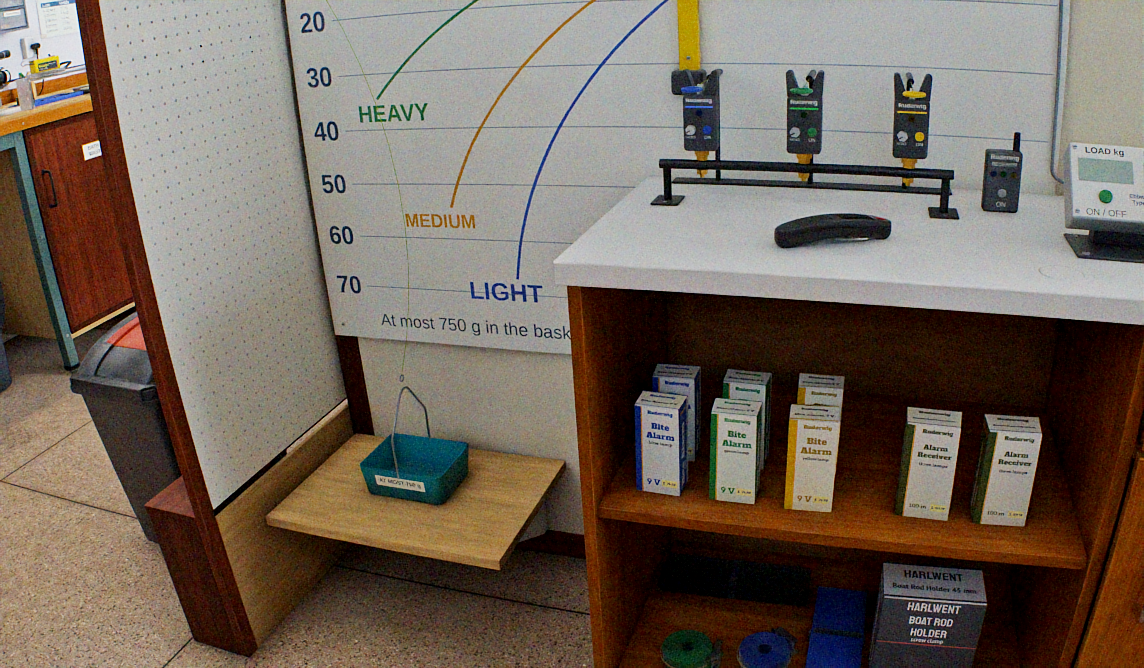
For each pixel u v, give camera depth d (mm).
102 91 1111
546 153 1429
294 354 1613
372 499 1577
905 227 1070
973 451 1224
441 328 1632
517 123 1423
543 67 1371
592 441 1119
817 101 1100
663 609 1470
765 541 1593
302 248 1610
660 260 990
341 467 1687
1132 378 873
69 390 2656
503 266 1539
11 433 2384
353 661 1510
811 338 1408
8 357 2959
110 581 1727
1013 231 1041
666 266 970
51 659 1491
